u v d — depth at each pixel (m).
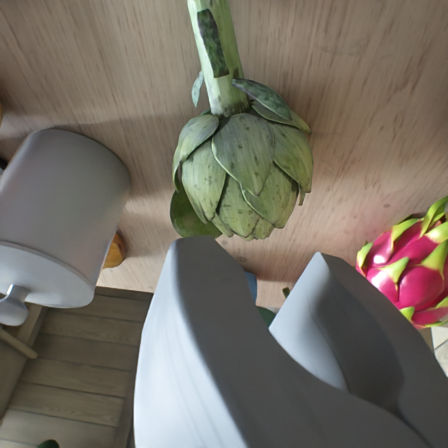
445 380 0.120
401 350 0.125
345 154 0.304
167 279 0.139
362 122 0.277
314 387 0.103
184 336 0.110
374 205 0.348
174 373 0.116
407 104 0.260
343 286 0.149
